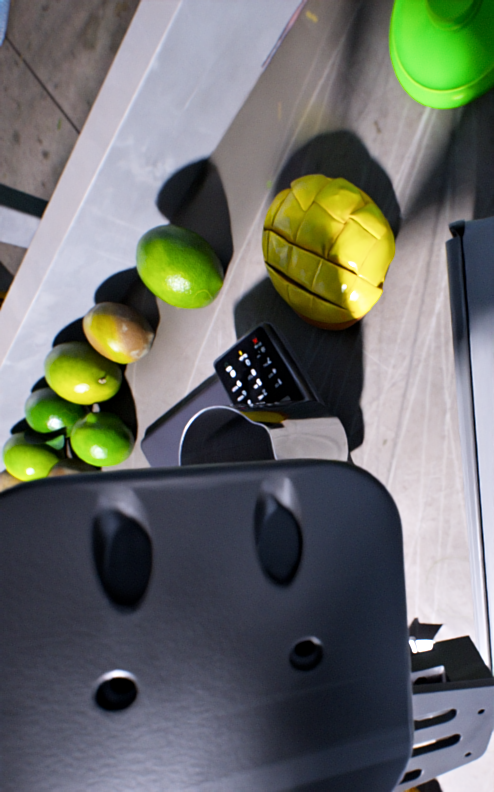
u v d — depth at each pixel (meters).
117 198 0.305
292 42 0.283
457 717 0.124
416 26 0.245
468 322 0.218
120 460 0.405
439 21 0.231
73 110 1.178
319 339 0.328
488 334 0.208
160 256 0.292
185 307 0.326
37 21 1.151
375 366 0.317
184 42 0.252
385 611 0.050
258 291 0.337
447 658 0.137
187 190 0.336
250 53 0.281
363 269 0.274
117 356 0.358
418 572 0.346
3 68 1.228
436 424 0.311
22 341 0.356
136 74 0.254
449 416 0.307
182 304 0.319
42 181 1.277
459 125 0.261
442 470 0.318
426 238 0.283
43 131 1.231
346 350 0.322
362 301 0.287
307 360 0.336
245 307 0.344
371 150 0.282
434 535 0.333
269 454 0.325
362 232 0.266
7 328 0.349
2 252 1.408
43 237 0.311
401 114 0.271
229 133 0.314
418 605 0.354
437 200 0.276
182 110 0.283
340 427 0.294
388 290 0.300
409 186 0.279
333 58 0.277
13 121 1.261
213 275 0.314
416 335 0.301
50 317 0.354
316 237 0.267
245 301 0.343
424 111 0.266
